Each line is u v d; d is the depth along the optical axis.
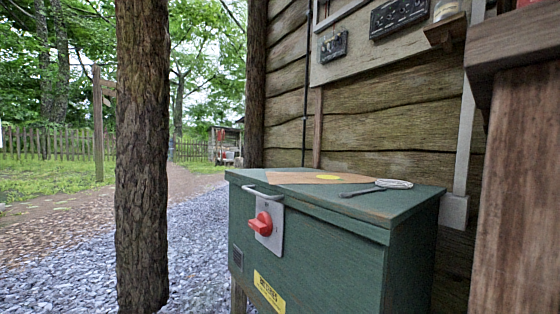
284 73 1.262
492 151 0.157
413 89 0.671
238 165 6.005
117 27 0.649
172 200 2.290
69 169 4.285
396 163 0.725
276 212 0.454
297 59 1.151
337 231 0.331
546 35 0.123
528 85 0.142
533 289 0.141
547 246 0.136
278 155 1.329
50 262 1.025
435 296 0.631
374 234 0.264
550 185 0.135
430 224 0.474
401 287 0.342
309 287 0.387
